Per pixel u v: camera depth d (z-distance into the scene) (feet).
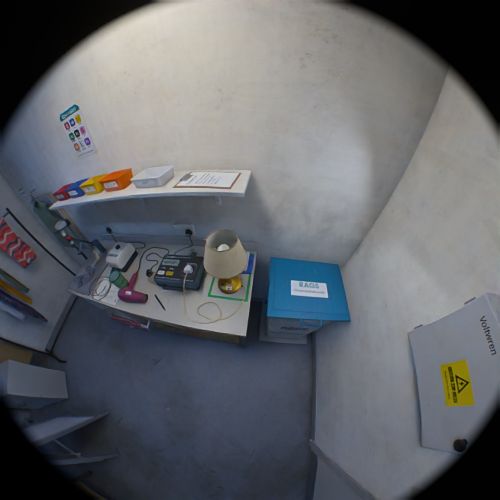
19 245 2.420
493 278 0.571
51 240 4.148
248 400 3.951
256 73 1.127
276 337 5.041
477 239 0.742
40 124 1.050
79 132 1.464
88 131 1.501
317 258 3.673
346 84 1.051
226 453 2.904
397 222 1.975
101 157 1.943
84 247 4.213
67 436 2.026
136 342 4.786
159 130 1.708
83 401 3.070
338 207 2.503
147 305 2.742
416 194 1.537
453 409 0.489
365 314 2.630
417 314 1.468
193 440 3.075
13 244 2.201
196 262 3.029
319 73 1.025
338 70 0.943
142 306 2.721
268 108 1.468
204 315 2.696
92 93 1.031
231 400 3.935
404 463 0.695
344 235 2.984
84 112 1.225
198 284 2.860
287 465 2.657
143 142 1.835
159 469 2.301
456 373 0.611
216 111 1.532
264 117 1.567
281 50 0.876
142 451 2.571
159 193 1.794
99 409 3.078
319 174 2.103
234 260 2.158
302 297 3.024
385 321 2.059
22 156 1.378
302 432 3.294
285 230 3.115
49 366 3.395
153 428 3.124
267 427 3.439
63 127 1.290
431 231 1.342
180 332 4.871
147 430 3.045
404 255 1.826
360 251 3.061
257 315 5.687
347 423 2.102
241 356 4.796
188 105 1.453
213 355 4.776
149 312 2.660
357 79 0.964
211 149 1.974
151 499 1.536
